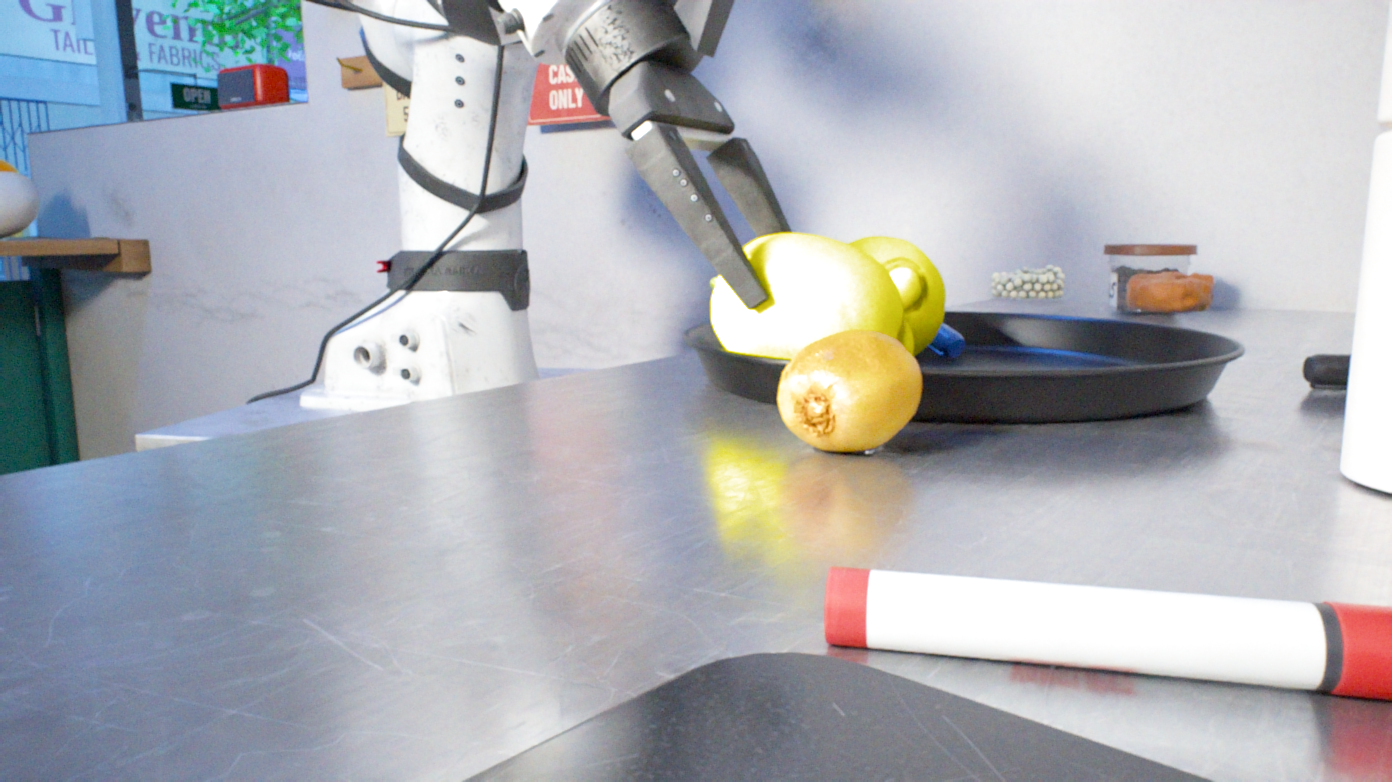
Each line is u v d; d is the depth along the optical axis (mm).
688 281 1389
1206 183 1005
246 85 1950
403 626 214
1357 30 919
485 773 123
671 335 1419
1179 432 406
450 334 890
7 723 174
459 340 895
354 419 439
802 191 1267
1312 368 500
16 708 179
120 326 2350
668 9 465
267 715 176
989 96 1117
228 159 2000
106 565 253
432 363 900
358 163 1768
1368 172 928
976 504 304
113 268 2207
